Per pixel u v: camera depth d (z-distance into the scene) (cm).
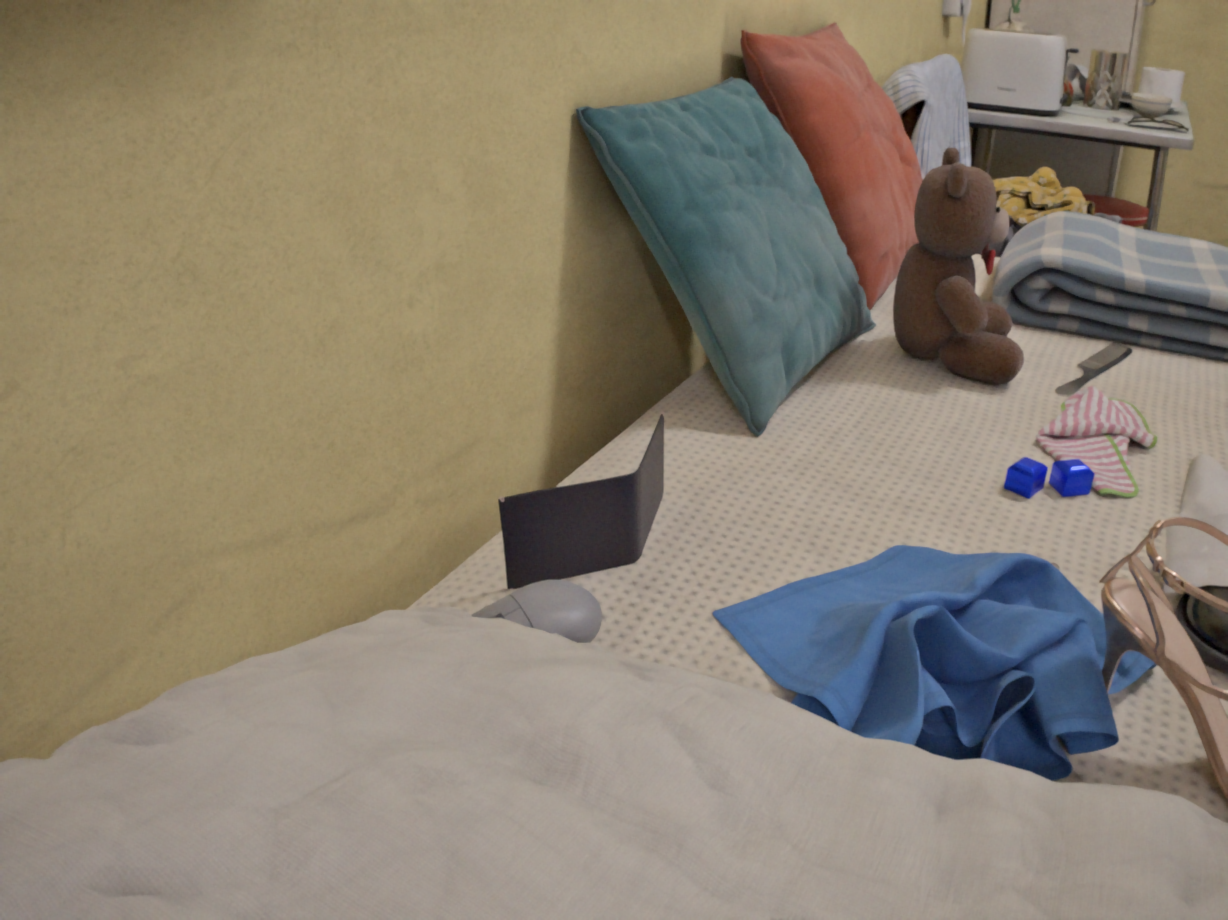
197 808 27.6
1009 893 30.0
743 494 83.4
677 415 97.6
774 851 31.9
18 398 47.4
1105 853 31.2
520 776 32.5
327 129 62.3
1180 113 215.9
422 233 73.8
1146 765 53.7
